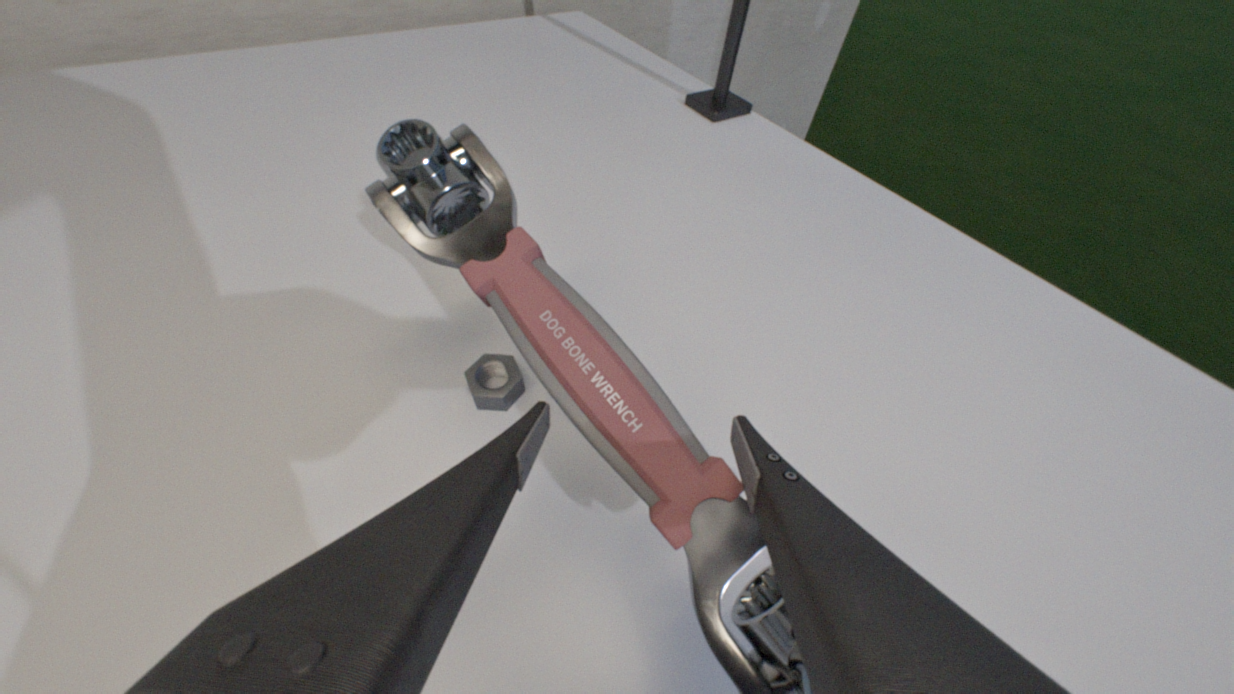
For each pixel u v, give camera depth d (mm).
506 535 207
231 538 201
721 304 314
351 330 282
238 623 67
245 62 551
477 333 286
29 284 295
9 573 188
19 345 263
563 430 244
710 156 453
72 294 291
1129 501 233
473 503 98
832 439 249
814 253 357
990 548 214
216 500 211
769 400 263
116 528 201
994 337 306
